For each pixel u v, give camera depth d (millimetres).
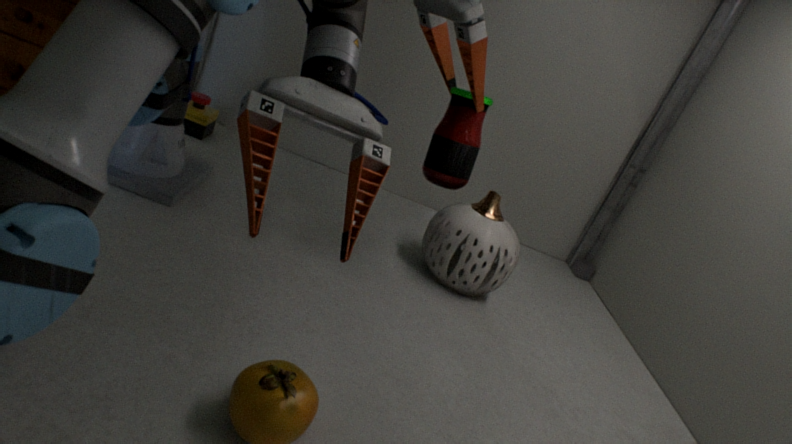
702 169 1029
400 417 595
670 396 887
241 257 763
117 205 758
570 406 752
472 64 724
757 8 1055
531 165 1260
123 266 642
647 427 783
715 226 937
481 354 783
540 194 1283
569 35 1160
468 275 887
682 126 1147
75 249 334
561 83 1195
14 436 408
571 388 797
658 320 986
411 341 741
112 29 334
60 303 345
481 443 609
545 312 1010
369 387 620
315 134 1250
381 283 858
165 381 512
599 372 878
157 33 350
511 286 1059
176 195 818
